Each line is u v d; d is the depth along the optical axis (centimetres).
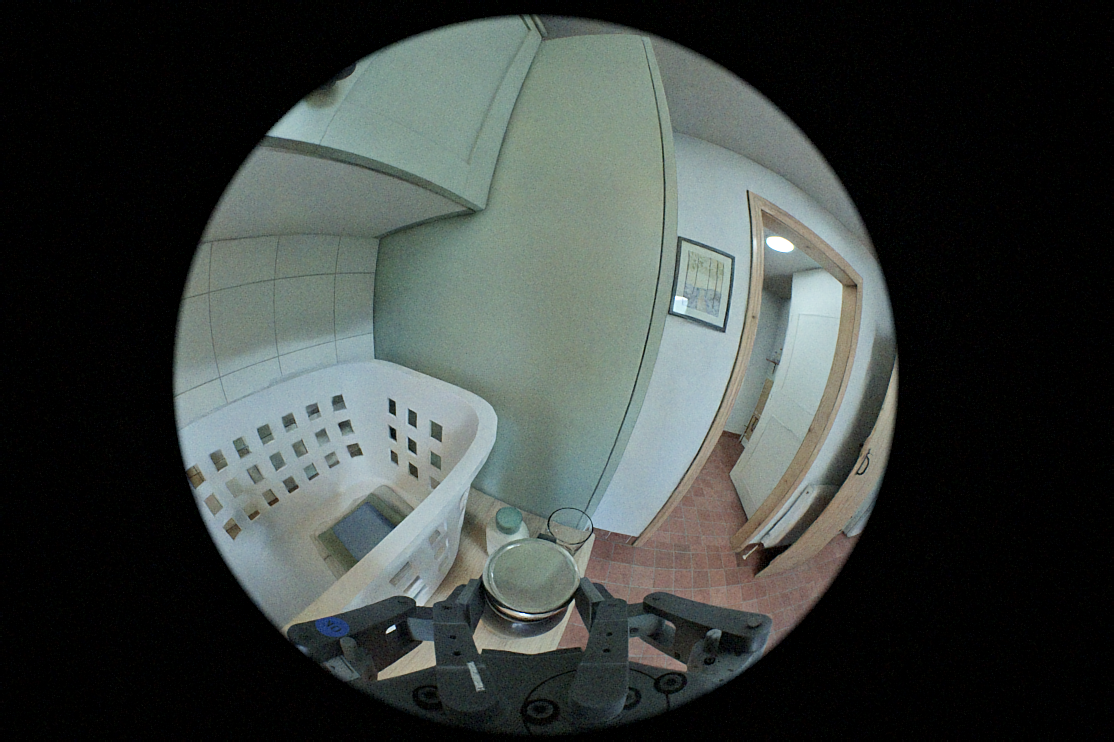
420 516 11.2
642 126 13.9
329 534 18.5
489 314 31.3
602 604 5.3
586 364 28.2
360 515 24.7
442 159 15.2
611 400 28.2
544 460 35.0
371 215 21.7
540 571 8.2
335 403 36.8
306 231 17.6
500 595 6.6
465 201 22.7
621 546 105.2
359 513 25.0
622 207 20.6
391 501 32.7
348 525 21.6
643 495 94.7
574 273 25.5
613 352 26.5
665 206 18.6
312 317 27.2
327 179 8.0
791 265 81.0
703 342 68.3
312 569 11.3
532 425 33.8
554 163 21.1
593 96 13.2
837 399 33.2
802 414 77.4
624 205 20.4
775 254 87.1
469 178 20.4
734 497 131.6
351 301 35.7
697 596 55.6
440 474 32.0
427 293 34.7
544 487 36.8
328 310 30.6
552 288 27.0
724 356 65.7
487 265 29.3
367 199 16.0
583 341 27.5
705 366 70.1
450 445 30.1
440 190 18.5
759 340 194.2
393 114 6.5
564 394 30.5
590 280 25.0
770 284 146.9
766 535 59.2
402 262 35.3
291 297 21.0
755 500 102.9
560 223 24.0
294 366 25.1
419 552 12.8
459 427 28.7
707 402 72.9
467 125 14.8
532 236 25.8
